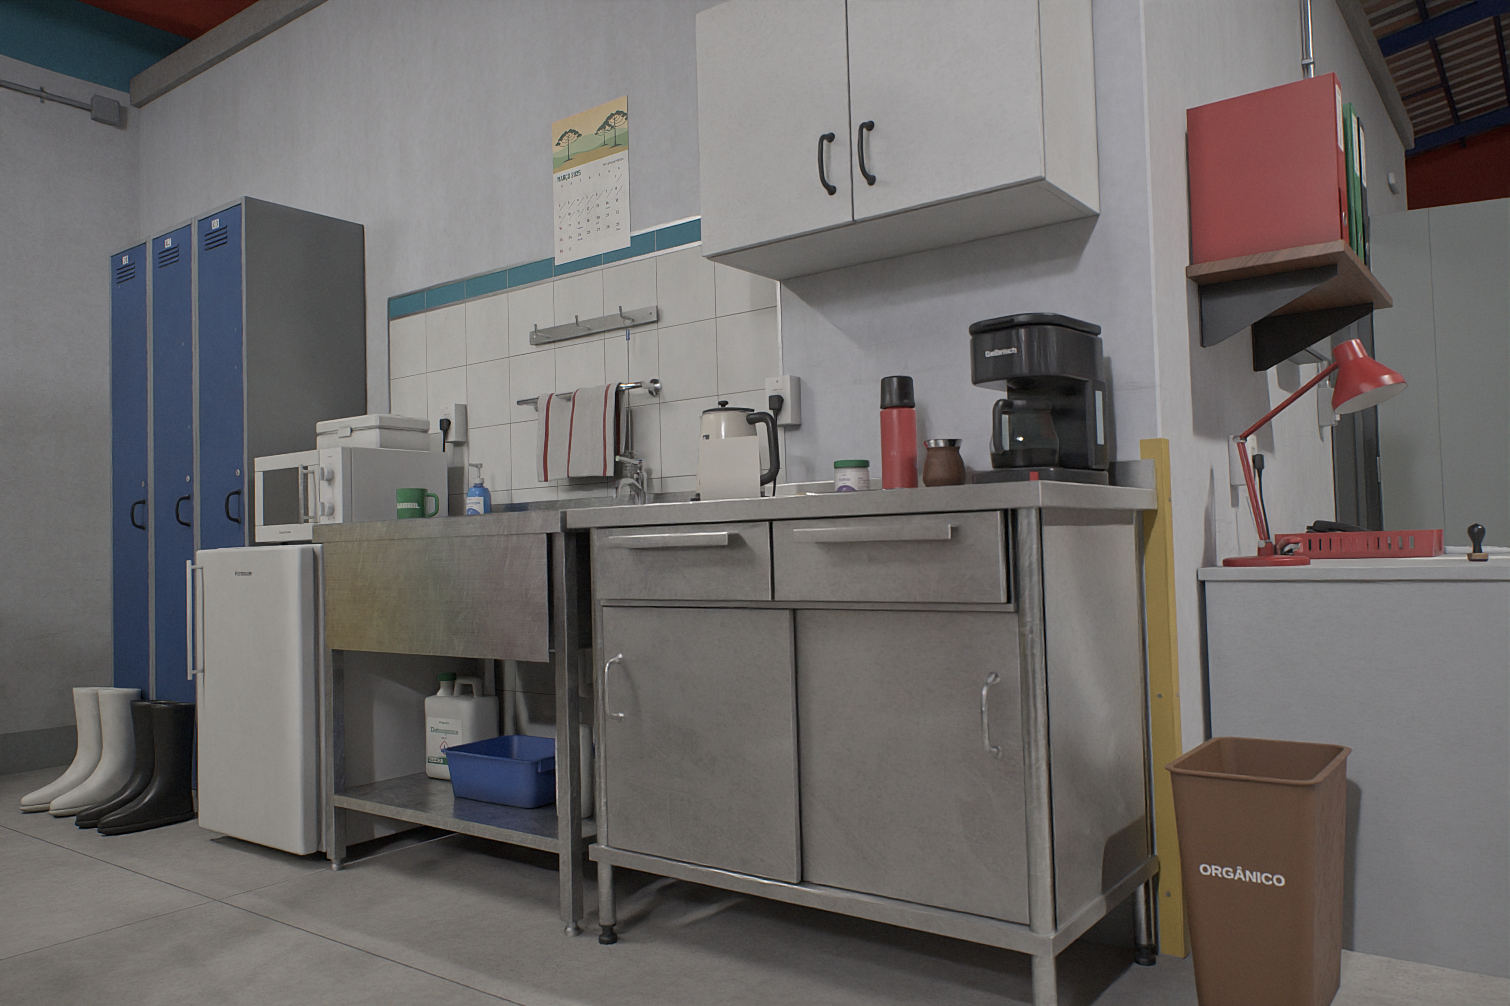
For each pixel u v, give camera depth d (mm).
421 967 2157
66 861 3001
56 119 4527
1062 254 2255
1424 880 2039
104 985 2110
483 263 3369
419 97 3576
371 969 2154
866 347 2536
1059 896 1719
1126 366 2172
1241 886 1772
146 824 3323
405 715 3104
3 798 3840
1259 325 2780
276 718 2917
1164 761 2114
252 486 3394
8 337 4352
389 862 2903
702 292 2837
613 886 2267
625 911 2457
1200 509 2330
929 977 2038
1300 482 3187
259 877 2799
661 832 2165
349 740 2960
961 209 2145
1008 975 2037
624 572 2207
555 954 2207
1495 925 1972
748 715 2039
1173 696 2106
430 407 3519
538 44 3231
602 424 2931
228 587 3078
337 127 3860
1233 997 1788
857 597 1875
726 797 2068
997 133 2023
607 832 2264
